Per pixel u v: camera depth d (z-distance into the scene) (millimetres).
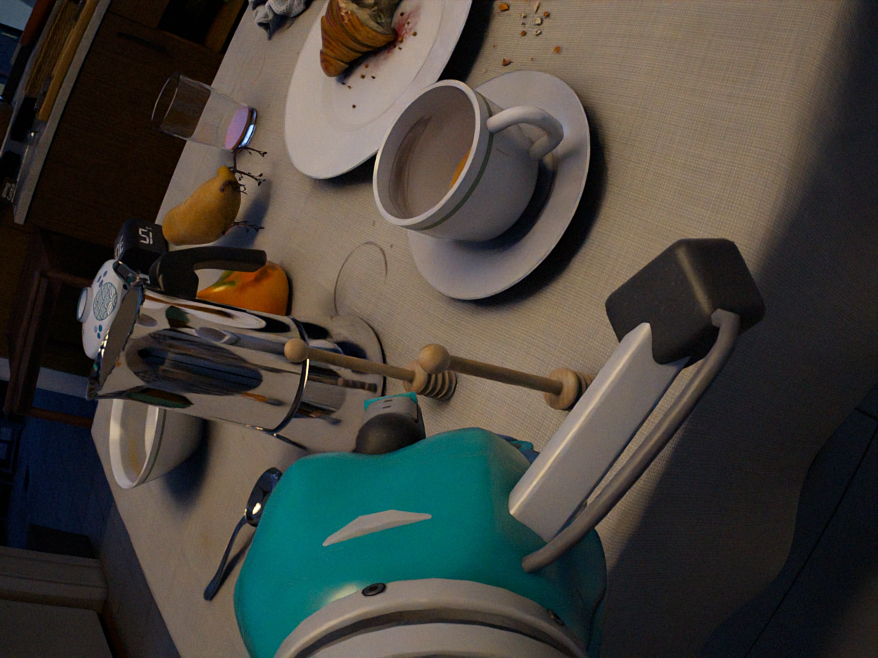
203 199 632
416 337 468
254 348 431
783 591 924
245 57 840
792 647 885
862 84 315
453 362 292
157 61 1779
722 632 976
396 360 478
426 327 463
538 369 388
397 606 104
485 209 376
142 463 682
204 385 412
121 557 2842
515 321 408
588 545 151
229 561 589
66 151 1723
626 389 131
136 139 1832
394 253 506
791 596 912
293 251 615
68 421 1778
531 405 385
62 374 2503
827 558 888
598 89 399
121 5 1653
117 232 1898
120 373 377
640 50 381
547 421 375
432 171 439
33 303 1573
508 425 394
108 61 1697
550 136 365
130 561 2751
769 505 428
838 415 437
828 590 872
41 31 1960
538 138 415
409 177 431
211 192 631
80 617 2773
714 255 124
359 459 152
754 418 368
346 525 133
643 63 378
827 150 311
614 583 343
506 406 398
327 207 590
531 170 388
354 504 138
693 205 336
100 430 941
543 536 133
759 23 324
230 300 571
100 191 1825
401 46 553
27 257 2118
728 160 326
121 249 834
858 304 372
